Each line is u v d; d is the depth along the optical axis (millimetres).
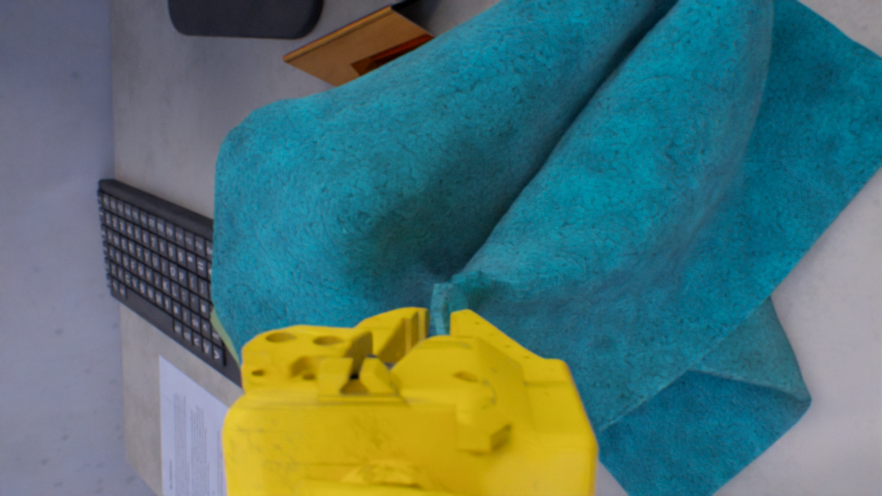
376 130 209
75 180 760
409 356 129
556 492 118
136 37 675
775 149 262
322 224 205
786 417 272
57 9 709
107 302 816
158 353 730
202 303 602
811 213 256
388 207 206
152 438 772
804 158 255
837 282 260
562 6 210
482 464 117
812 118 252
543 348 237
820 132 251
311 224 208
